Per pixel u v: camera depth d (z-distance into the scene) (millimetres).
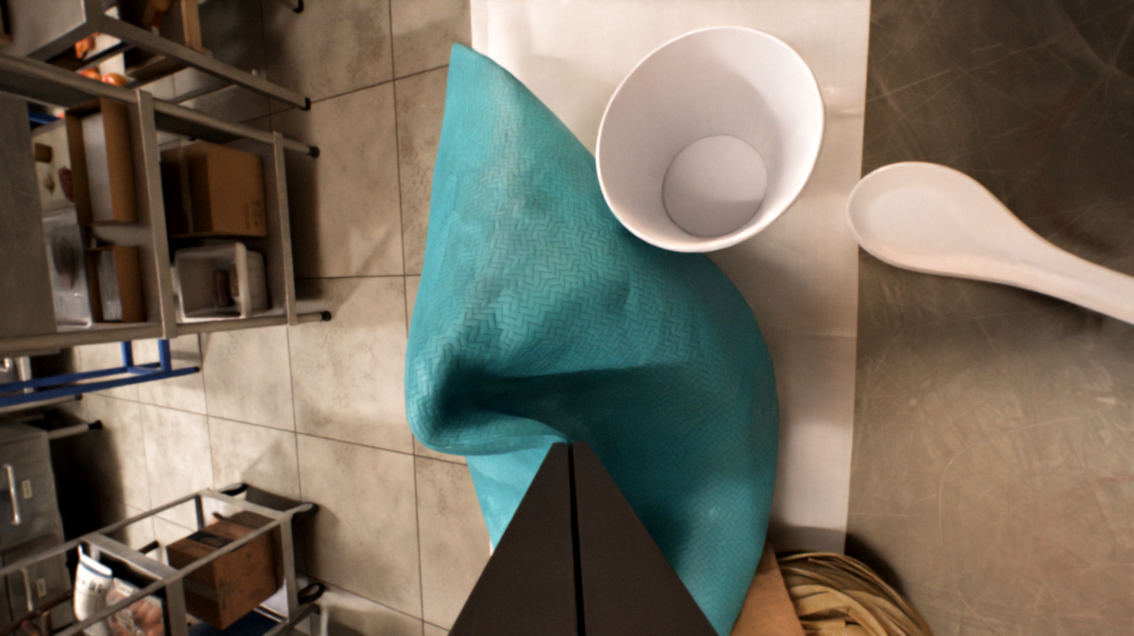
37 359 2801
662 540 213
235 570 1553
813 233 215
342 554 1742
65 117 1167
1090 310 178
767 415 195
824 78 207
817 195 213
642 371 175
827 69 206
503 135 185
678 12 231
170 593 1296
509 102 192
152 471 2325
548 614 79
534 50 266
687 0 228
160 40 1163
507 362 156
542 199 168
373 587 1684
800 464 228
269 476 1894
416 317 169
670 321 166
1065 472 186
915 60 193
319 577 1818
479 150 187
